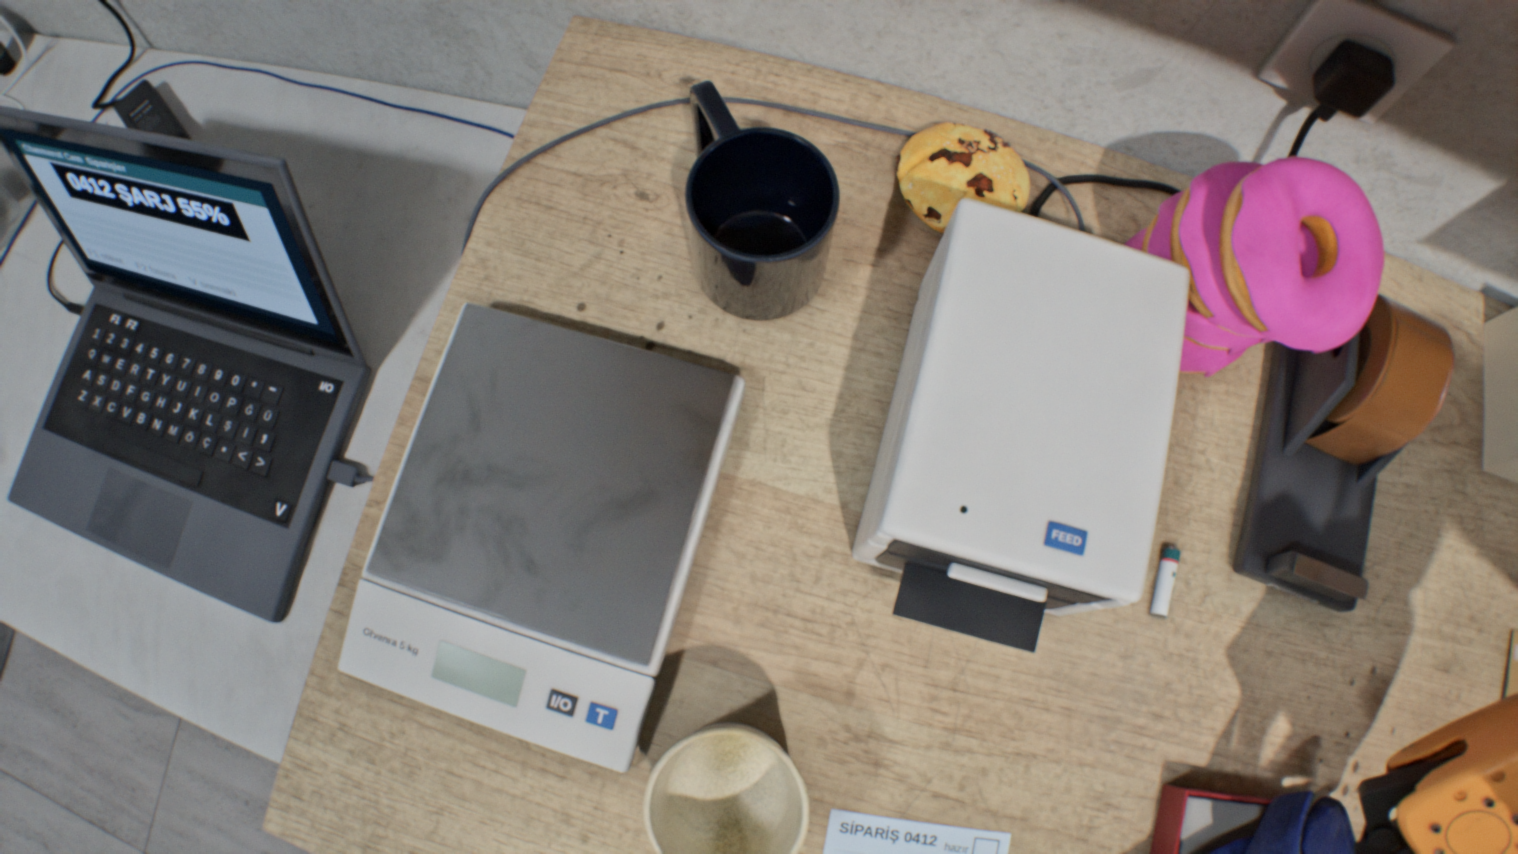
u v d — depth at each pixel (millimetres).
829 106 586
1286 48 426
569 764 479
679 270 555
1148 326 419
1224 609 496
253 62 797
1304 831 422
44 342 713
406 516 485
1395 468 516
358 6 667
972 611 452
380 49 727
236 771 1316
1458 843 303
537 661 471
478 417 500
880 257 556
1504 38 361
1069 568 389
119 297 704
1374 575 498
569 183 573
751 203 554
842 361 538
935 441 405
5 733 1323
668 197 569
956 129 552
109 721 1333
